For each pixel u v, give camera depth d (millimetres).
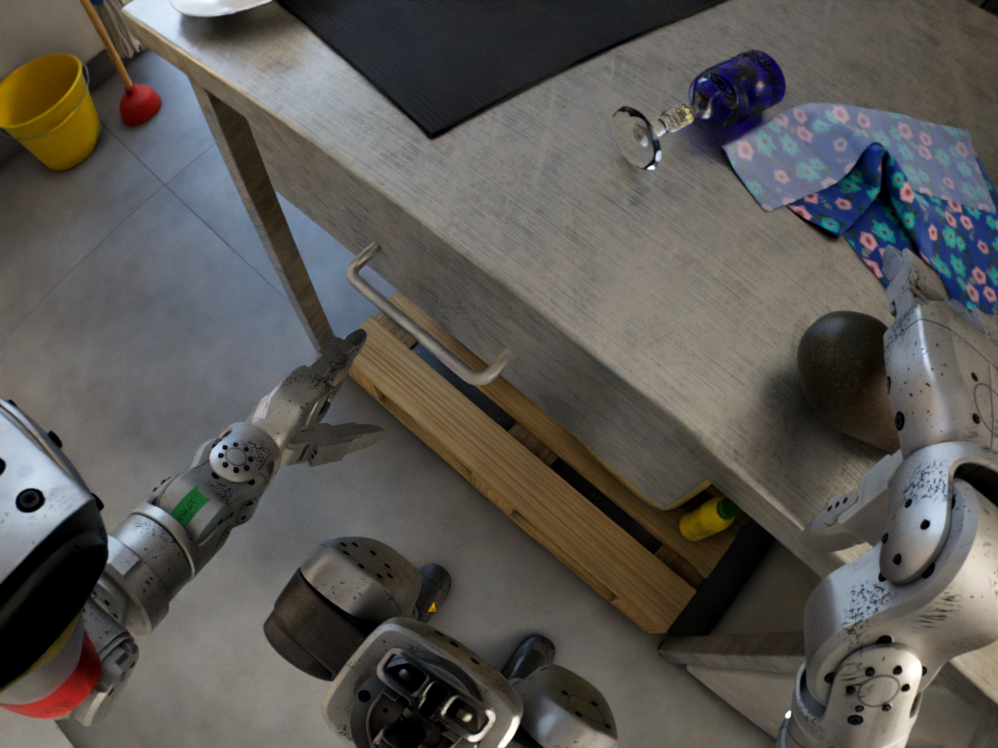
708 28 495
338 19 477
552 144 431
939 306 245
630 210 412
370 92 447
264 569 1190
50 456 157
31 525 127
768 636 712
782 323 386
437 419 1181
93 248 1451
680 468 415
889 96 482
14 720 910
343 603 507
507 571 1207
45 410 1289
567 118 441
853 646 199
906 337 246
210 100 619
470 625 1168
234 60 464
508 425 1313
